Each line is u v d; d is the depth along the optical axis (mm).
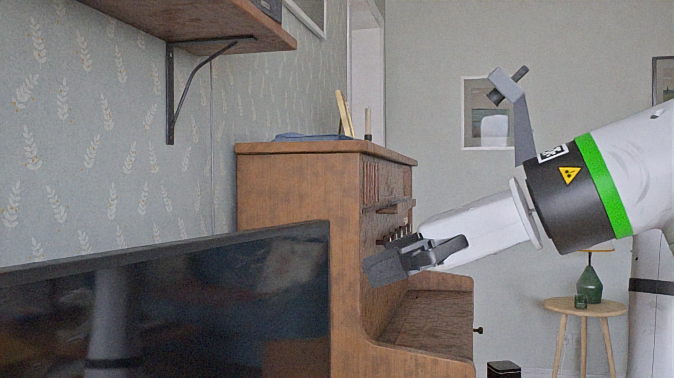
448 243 521
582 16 3180
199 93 1083
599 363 3173
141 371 557
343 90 2306
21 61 651
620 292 3144
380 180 1443
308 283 932
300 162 1176
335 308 1161
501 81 535
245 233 752
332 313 1163
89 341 495
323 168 1165
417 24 3398
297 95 1695
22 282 433
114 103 823
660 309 840
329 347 1018
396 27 3428
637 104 3116
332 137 1226
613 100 3145
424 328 1566
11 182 637
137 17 819
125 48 850
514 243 522
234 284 719
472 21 3322
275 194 1190
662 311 838
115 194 825
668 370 824
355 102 3296
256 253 772
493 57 3296
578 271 3196
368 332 1325
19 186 648
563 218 498
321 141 1151
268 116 1452
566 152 513
